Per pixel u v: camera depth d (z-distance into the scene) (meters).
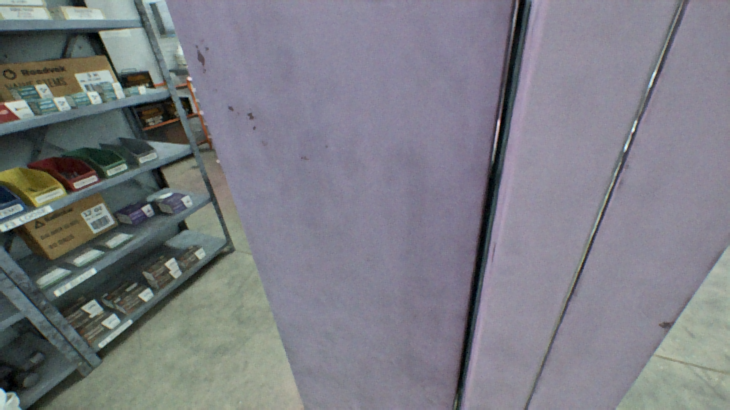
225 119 0.316
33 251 1.464
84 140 1.638
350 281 0.372
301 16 0.233
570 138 0.150
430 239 0.294
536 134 0.154
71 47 1.527
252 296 1.762
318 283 0.398
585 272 0.182
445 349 0.369
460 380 1.182
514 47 0.588
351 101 0.253
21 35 1.374
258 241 0.401
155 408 1.254
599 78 0.134
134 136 1.865
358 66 0.236
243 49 0.267
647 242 0.160
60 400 1.306
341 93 0.253
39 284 1.260
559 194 0.165
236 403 1.253
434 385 0.416
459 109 0.224
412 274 0.326
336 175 0.298
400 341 0.395
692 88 0.124
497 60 0.200
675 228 0.152
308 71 0.254
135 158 1.496
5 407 0.972
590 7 0.124
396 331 0.387
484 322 0.234
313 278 0.397
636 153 0.143
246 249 2.155
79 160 1.342
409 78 0.227
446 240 0.288
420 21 0.205
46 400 1.309
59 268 1.347
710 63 0.119
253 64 0.270
